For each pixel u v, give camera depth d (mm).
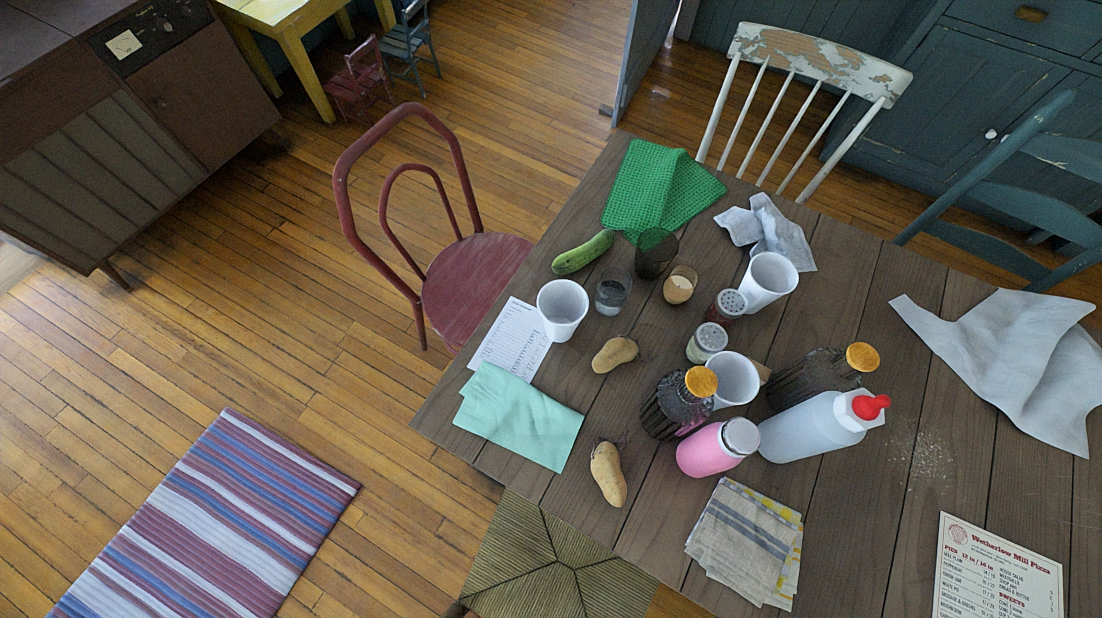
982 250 1224
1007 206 1122
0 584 1311
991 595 734
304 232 1886
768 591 713
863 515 782
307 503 1428
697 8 2387
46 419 1518
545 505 770
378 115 2201
